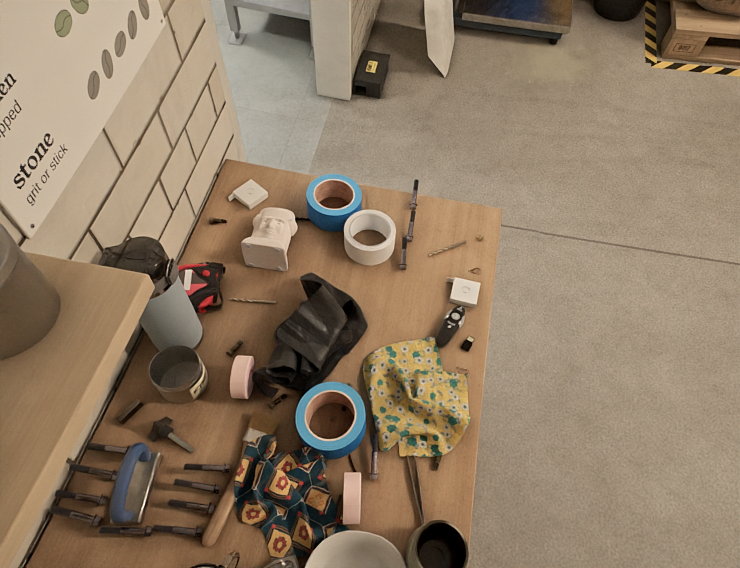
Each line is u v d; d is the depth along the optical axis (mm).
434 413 968
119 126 869
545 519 1760
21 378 525
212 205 1205
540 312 2129
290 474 913
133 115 900
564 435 1894
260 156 2470
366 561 869
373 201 1231
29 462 489
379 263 1147
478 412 996
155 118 965
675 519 1783
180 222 1120
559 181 2467
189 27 1033
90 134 793
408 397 969
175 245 1116
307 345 963
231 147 1311
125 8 829
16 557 842
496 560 1697
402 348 1050
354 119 2611
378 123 2605
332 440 907
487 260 1163
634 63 2867
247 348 1040
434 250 1171
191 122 1095
